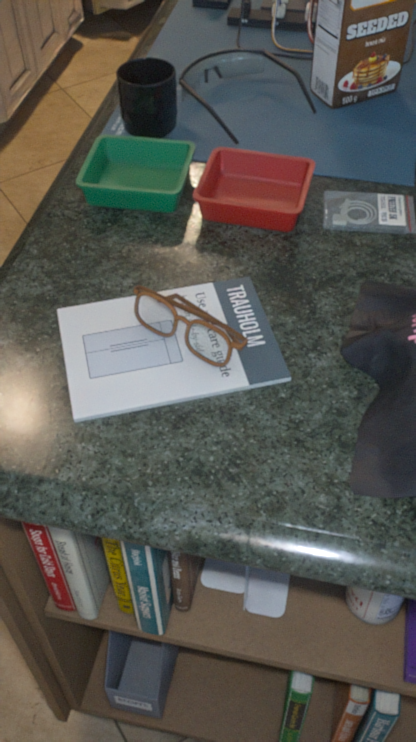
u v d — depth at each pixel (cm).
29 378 72.6
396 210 87.6
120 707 126.6
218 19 123.4
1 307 79.2
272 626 98.4
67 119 276.5
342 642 96.9
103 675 131.4
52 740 135.5
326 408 69.6
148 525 63.3
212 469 65.3
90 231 87.5
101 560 97.2
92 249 85.3
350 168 94.6
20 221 236.5
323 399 70.3
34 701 140.1
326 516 62.1
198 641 97.2
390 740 123.8
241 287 79.8
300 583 102.3
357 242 85.4
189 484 64.3
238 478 64.7
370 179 93.0
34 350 75.0
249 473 65.0
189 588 96.2
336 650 96.2
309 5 117.9
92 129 103.7
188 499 63.3
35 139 267.8
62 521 64.5
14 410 70.0
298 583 102.3
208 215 87.4
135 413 69.5
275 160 91.0
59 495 64.9
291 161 90.6
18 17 253.5
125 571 90.2
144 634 98.5
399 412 64.4
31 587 94.6
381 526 61.4
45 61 280.2
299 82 103.5
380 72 103.0
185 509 63.1
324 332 76.1
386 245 85.0
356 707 105.7
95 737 135.8
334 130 100.5
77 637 119.5
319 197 91.2
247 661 132.7
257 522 62.1
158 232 87.2
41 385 72.0
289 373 71.7
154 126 96.5
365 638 97.2
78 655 121.8
